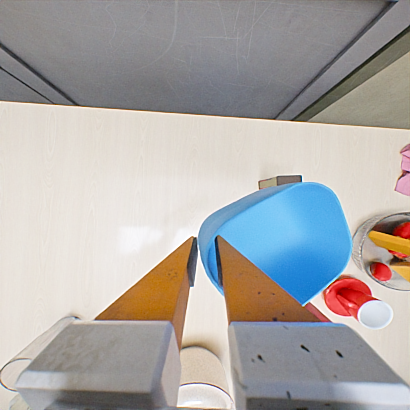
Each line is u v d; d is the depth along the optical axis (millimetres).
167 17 225
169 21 230
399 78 347
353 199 380
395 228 368
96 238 342
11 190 331
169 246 352
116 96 407
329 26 231
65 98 407
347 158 379
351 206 380
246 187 363
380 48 253
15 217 332
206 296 358
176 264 61
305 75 323
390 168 386
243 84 353
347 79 313
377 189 384
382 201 385
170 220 352
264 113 469
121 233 346
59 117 337
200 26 236
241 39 253
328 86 339
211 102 422
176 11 217
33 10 221
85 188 340
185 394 261
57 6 215
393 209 387
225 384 287
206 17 224
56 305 337
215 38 253
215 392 269
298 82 342
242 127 362
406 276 353
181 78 340
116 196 345
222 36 249
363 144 381
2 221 330
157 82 353
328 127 375
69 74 336
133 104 440
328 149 376
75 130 339
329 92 354
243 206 68
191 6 211
